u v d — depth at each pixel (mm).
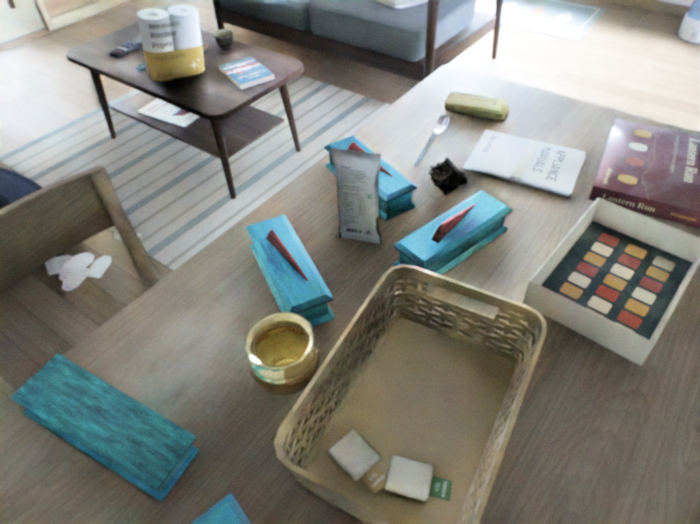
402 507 609
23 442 683
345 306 827
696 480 623
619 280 838
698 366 731
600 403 697
